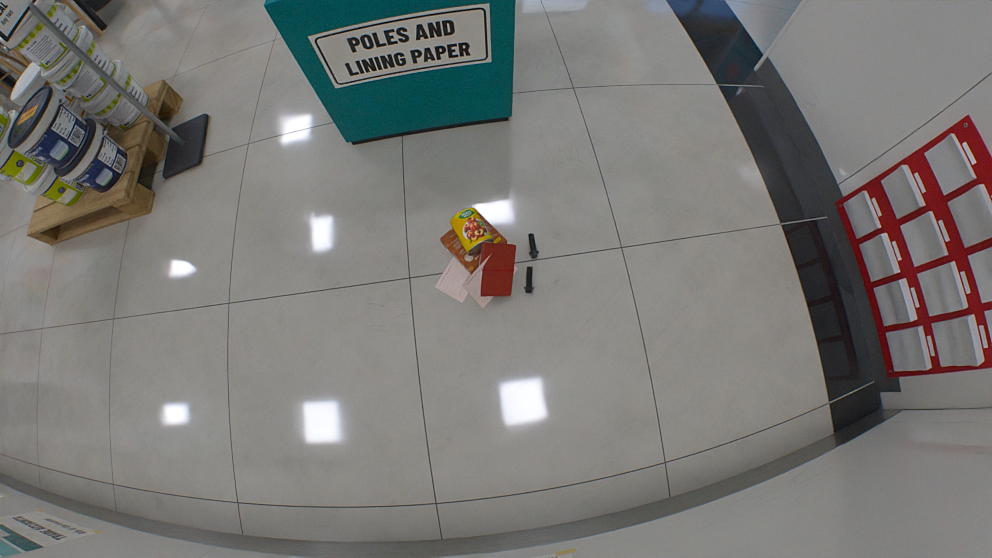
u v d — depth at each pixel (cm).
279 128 115.8
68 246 104.7
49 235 99.3
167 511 76.0
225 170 111.4
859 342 88.3
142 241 103.9
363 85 87.4
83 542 48.9
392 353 92.0
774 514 53.8
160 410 85.9
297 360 91.4
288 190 107.7
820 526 43.2
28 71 69.0
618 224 101.9
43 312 95.5
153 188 110.8
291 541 74.7
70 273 100.7
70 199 90.9
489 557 65.7
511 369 90.4
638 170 107.3
